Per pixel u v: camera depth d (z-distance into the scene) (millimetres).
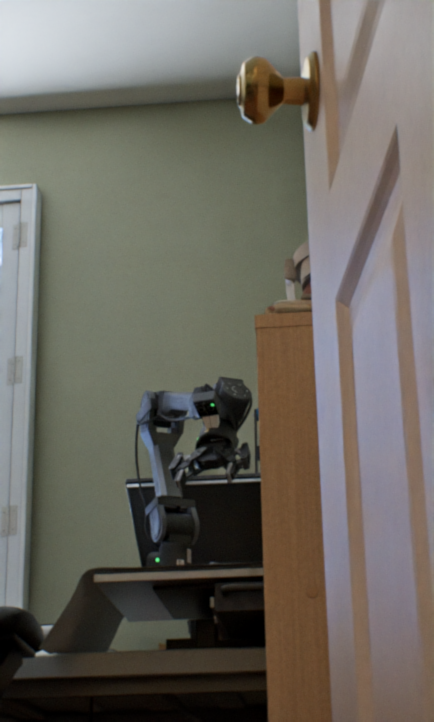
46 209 3788
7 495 3441
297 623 1336
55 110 3904
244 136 3812
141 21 3508
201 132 3830
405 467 725
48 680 2514
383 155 781
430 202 657
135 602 2570
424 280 669
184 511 2728
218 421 2459
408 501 717
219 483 2809
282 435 1408
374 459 818
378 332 806
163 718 3114
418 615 692
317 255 1059
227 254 3683
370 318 834
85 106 3887
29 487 3460
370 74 825
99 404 3561
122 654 2478
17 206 3743
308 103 1059
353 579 889
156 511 2675
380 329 800
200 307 3634
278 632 1335
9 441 3494
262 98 1054
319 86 1049
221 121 3837
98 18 3492
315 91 1050
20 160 3854
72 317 3660
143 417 2814
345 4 938
